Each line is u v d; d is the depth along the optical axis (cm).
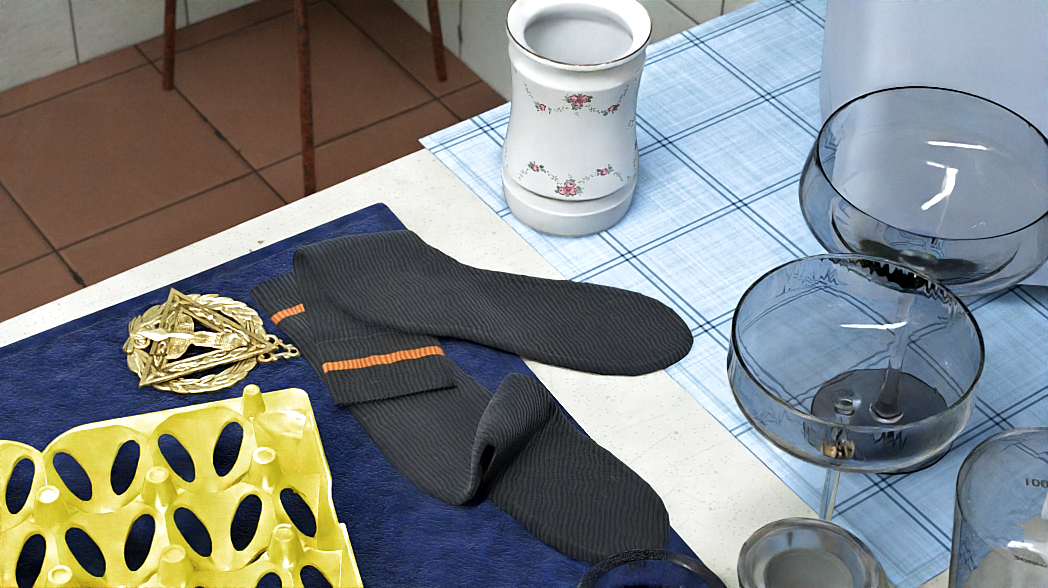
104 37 248.5
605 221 113.2
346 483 99.2
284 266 110.6
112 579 93.3
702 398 104.7
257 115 242.5
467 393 103.5
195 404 102.8
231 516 94.3
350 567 90.7
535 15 109.9
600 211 112.4
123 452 100.2
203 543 96.1
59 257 222.9
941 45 98.8
